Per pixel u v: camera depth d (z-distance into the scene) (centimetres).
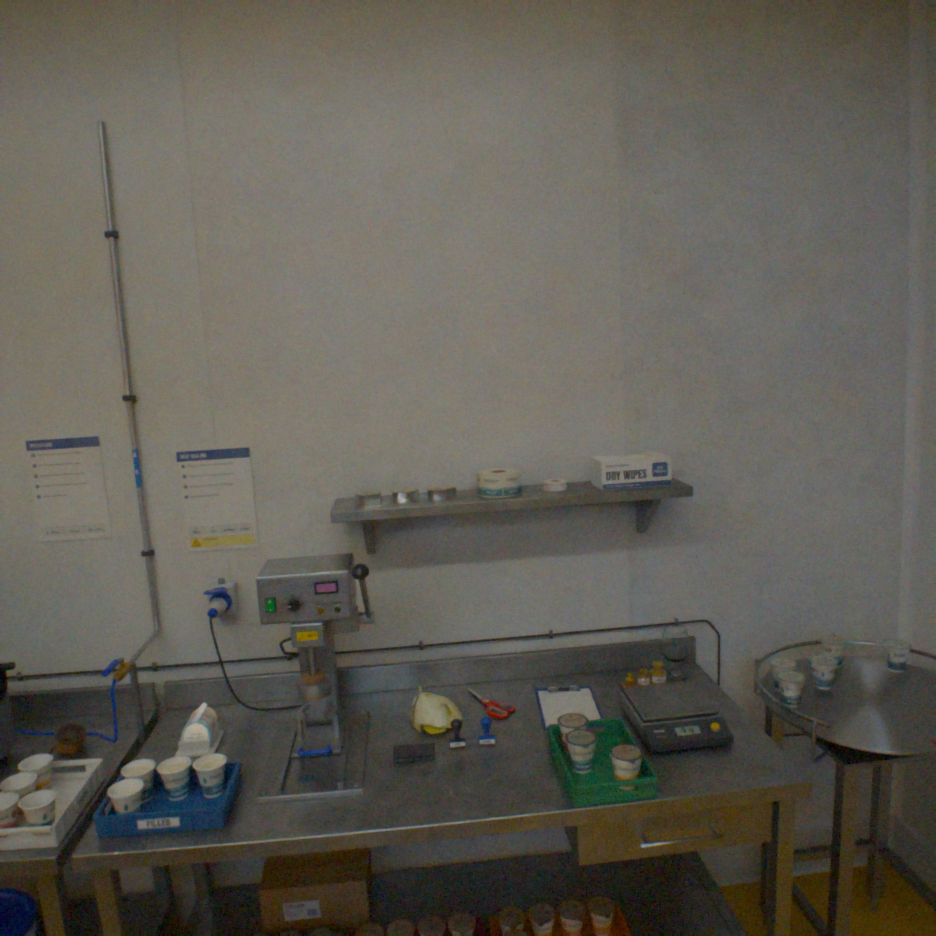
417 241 205.7
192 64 193.9
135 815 151.8
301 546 214.9
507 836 234.1
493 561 220.7
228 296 203.3
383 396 210.9
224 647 217.1
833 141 211.9
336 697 192.7
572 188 207.3
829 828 242.6
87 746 191.1
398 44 197.8
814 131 211.0
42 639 212.0
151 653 215.5
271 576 177.0
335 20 195.5
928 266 215.1
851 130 211.9
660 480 204.5
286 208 201.3
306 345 207.0
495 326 210.9
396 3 196.2
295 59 196.0
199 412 207.0
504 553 220.6
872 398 224.1
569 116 204.5
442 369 211.3
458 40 199.0
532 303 210.9
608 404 217.0
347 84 198.1
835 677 206.9
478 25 198.9
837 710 188.2
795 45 207.0
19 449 204.0
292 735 186.6
